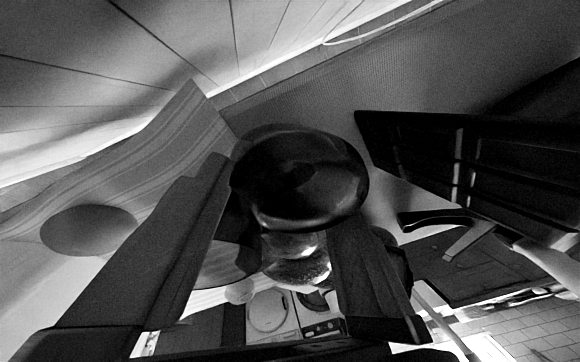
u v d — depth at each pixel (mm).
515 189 66
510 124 54
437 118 74
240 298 258
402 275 166
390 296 70
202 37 234
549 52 127
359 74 114
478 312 1325
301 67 757
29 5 102
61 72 172
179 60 272
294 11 289
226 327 2197
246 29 272
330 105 125
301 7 286
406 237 306
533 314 1473
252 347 58
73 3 112
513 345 1386
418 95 132
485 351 1508
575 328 1343
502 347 1399
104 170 126
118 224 126
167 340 1620
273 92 114
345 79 115
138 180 137
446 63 120
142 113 525
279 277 178
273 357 57
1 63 131
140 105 425
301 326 1625
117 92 284
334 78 113
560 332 1354
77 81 201
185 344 1731
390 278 77
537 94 120
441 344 1521
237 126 123
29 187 900
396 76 119
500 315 1537
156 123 112
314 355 51
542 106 118
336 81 115
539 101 119
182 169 137
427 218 219
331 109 127
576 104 111
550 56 129
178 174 139
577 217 55
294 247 148
